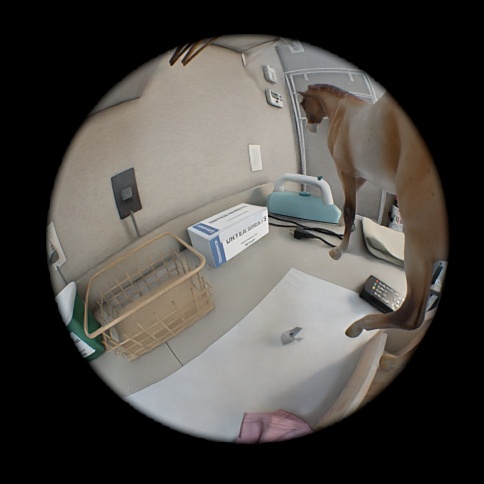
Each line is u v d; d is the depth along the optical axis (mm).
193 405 83
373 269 247
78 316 84
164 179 347
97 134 132
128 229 303
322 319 190
